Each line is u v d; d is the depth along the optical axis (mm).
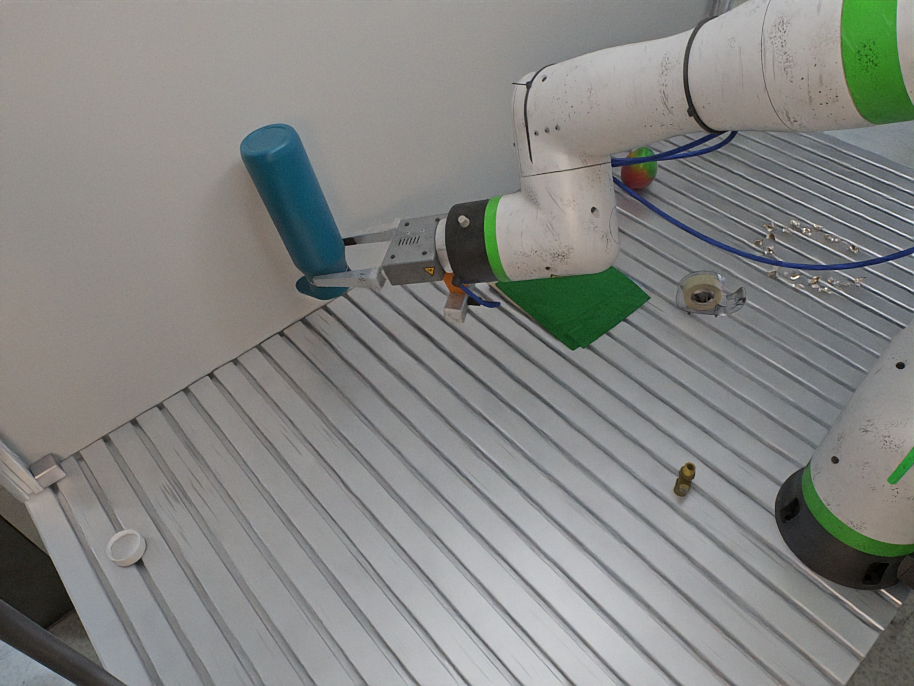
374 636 753
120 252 803
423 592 772
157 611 771
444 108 1028
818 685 690
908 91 447
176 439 928
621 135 653
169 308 894
